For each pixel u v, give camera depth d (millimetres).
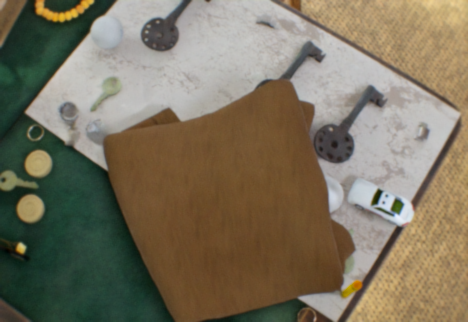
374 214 667
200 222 637
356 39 1549
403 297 1349
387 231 661
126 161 664
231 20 743
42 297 646
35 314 640
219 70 722
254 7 749
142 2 754
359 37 1551
